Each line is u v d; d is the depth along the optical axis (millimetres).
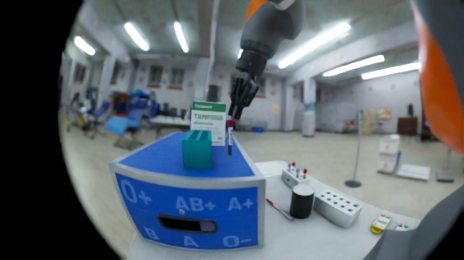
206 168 221
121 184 95
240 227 184
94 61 2640
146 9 2115
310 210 320
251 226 193
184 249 118
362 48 4016
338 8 2832
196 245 136
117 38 2546
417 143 3138
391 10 2118
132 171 115
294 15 236
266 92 9021
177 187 151
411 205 626
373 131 7784
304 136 6923
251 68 295
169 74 6268
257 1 267
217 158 294
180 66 6594
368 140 5237
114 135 1982
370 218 238
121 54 3267
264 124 8680
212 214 167
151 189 128
